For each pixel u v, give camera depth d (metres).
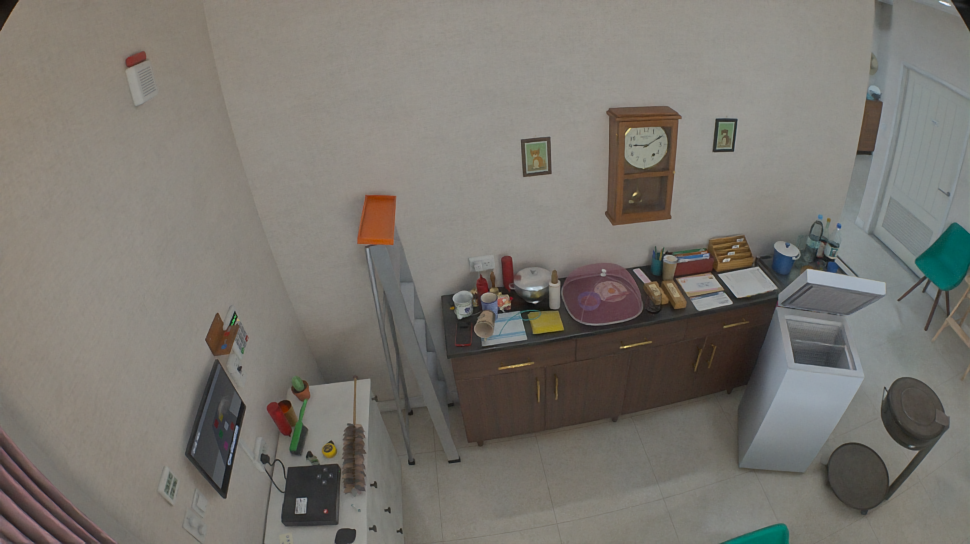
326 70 1.790
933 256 3.012
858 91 2.029
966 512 1.659
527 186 2.251
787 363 1.920
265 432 1.859
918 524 1.771
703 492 2.362
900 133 3.368
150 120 1.198
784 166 2.316
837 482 2.129
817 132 2.192
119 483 0.872
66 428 0.730
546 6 1.738
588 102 2.024
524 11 1.744
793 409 2.027
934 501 1.834
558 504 2.446
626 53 1.892
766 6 1.745
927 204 3.214
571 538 2.275
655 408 2.876
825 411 1.965
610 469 2.579
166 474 1.070
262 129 1.895
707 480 2.417
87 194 0.896
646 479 2.493
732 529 2.147
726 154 2.245
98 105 0.915
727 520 2.196
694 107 2.074
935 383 2.521
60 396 0.732
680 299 2.313
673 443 2.653
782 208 2.491
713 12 1.774
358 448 1.828
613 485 2.495
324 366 2.780
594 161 2.208
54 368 0.728
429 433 2.907
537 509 2.436
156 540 0.946
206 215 1.599
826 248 2.485
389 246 2.206
